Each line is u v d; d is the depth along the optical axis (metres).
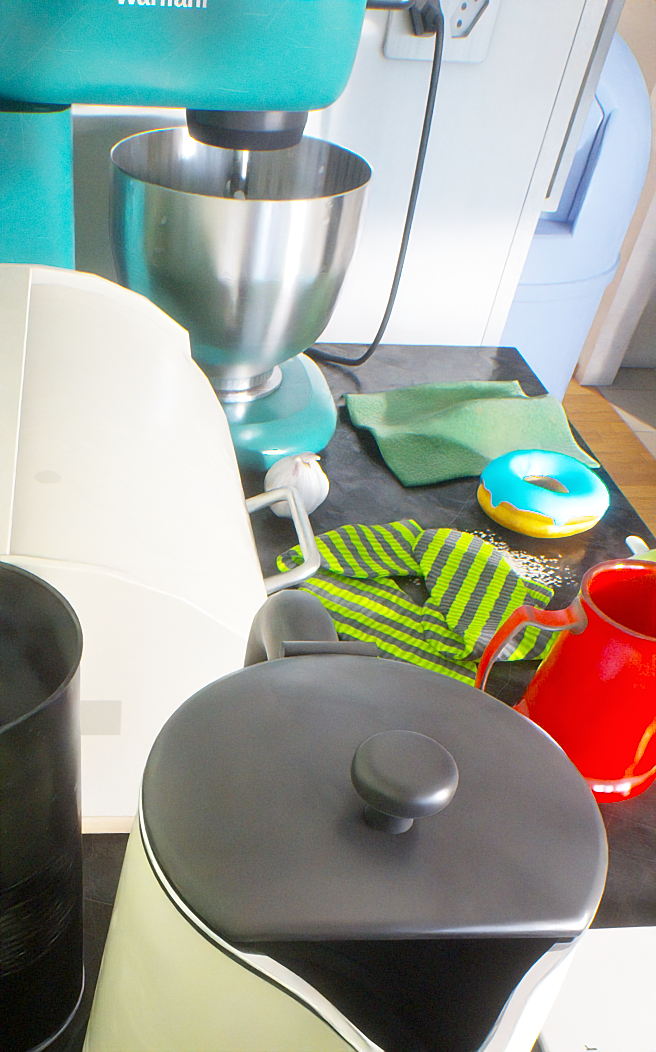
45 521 0.419
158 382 0.562
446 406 0.872
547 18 0.779
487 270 0.924
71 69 0.609
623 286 2.856
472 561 0.695
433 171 0.858
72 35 0.596
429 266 0.918
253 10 0.590
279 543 0.715
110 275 0.911
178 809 0.229
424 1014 0.389
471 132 0.837
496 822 0.226
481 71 0.804
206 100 0.628
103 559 0.410
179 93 0.623
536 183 0.870
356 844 0.220
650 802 0.552
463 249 0.908
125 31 0.595
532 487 0.715
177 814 0.228
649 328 3.095
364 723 0.246
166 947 0.234
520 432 0.827
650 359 3.172
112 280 0.914
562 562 0.715
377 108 0.820
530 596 0.669
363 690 0.257
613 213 1.487
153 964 0.243
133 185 0.665
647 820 0.542
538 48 0.794
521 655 0.622
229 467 0.588
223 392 0.789
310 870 0.216
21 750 0.287
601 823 0.235
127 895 0.255
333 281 0.706
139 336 0.593
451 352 0.963
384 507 0.757
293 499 0.580
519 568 0.706
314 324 0.731
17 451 0.460
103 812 0.501
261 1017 0.220
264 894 0.212
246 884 0.214
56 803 0.321
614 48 1.401
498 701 0.263
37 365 0.524
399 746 0.213
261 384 0.802
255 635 0.335
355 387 0.899
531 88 0.815
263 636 0.319
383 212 0.881
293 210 0.646
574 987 0.444
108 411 0.503
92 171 0.845
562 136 0.844
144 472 0.477
